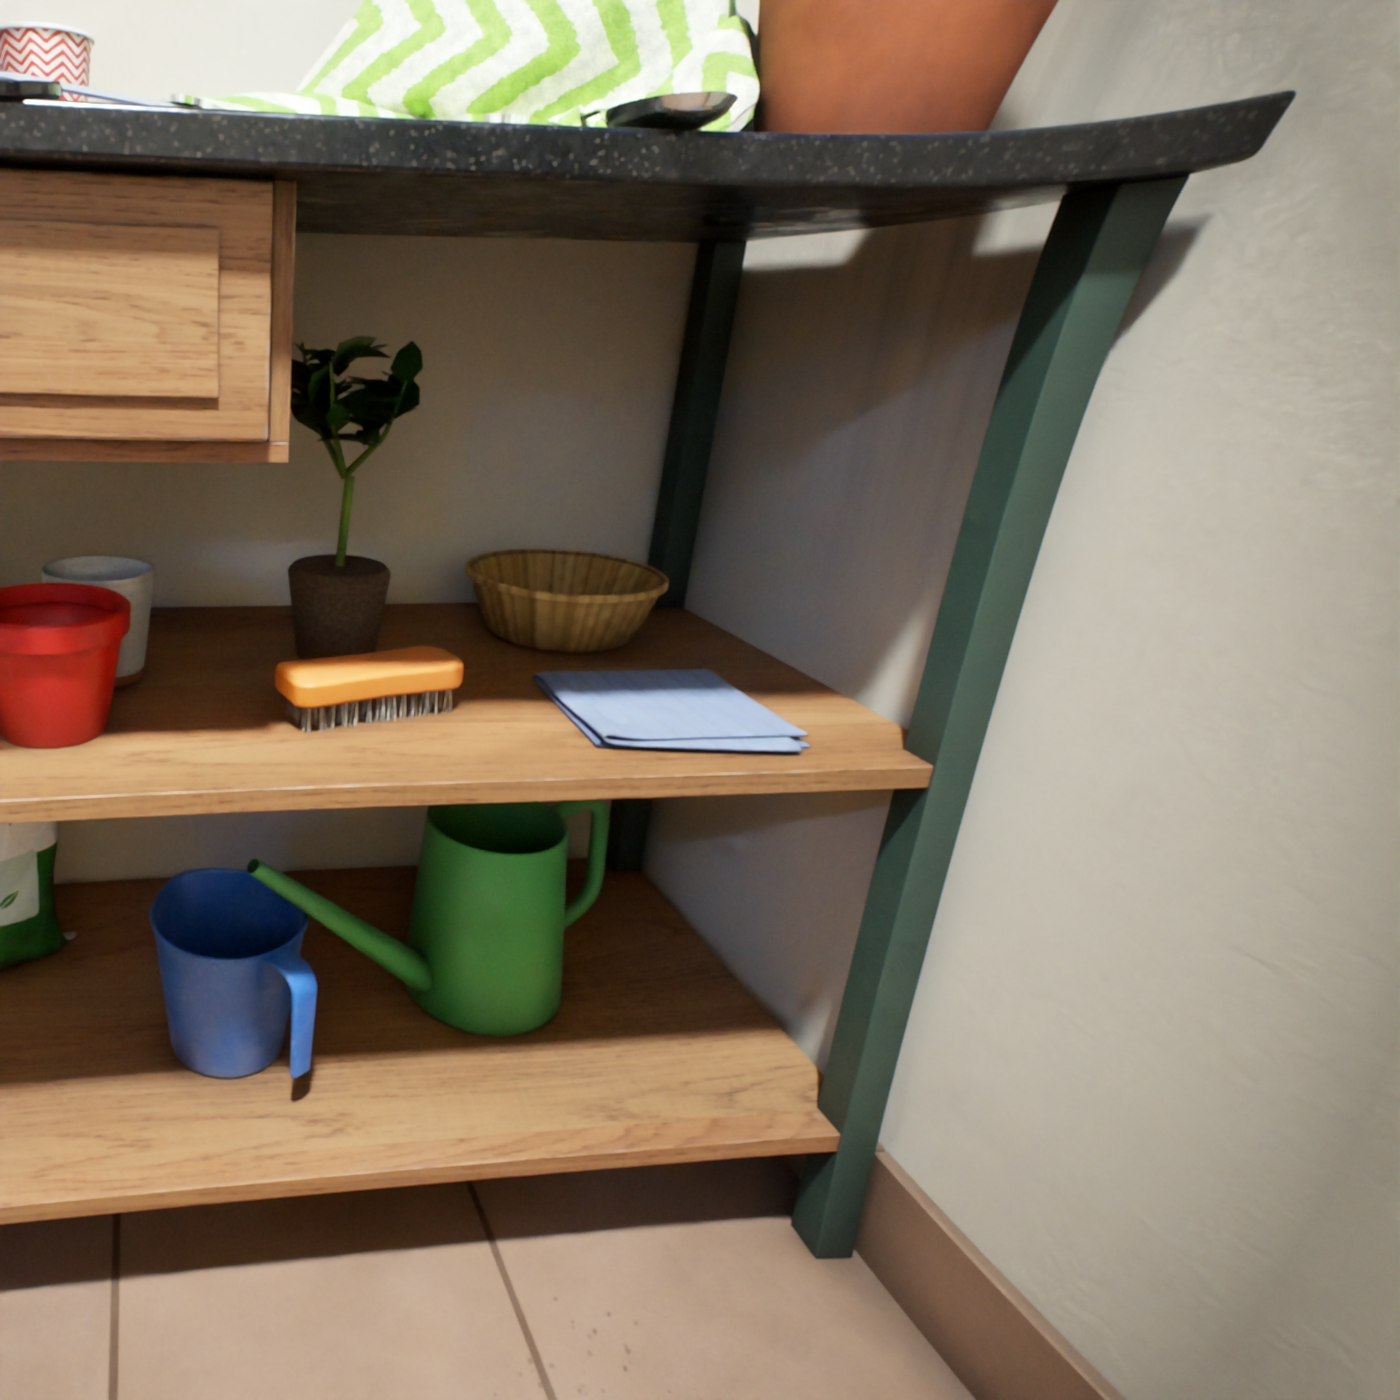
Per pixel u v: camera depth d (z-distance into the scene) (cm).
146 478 96.4
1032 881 66.9
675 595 103.0
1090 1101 64.6
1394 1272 55.4
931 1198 76.6
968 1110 72.8
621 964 97.5
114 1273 78.8
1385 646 51.8
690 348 96.4
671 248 95.9
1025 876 67.3
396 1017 89.2
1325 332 53.8
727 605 99.3
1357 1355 57.3
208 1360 72.6
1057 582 64.6
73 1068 82.6
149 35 84.7
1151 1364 64.9
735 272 93.2
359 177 51.3
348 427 97.3
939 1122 75.3
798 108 60.3
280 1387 71.0
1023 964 67.8
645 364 99.2
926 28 56.1
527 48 66.1
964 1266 73.2
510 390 98.3
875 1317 78.2
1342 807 53.1
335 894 107.3
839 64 58.1
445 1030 87.9
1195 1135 60.0
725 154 51.5
